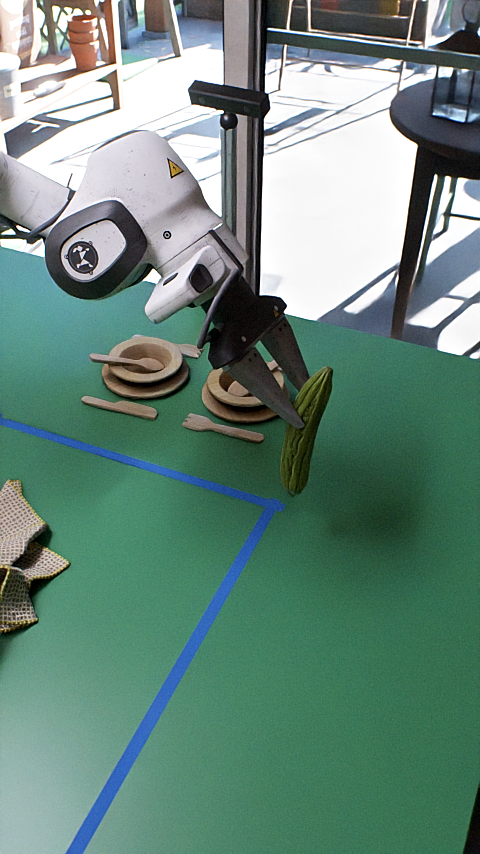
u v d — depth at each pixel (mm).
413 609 982
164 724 866
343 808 801
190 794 809
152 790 812
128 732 858
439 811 799
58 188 961
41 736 854
